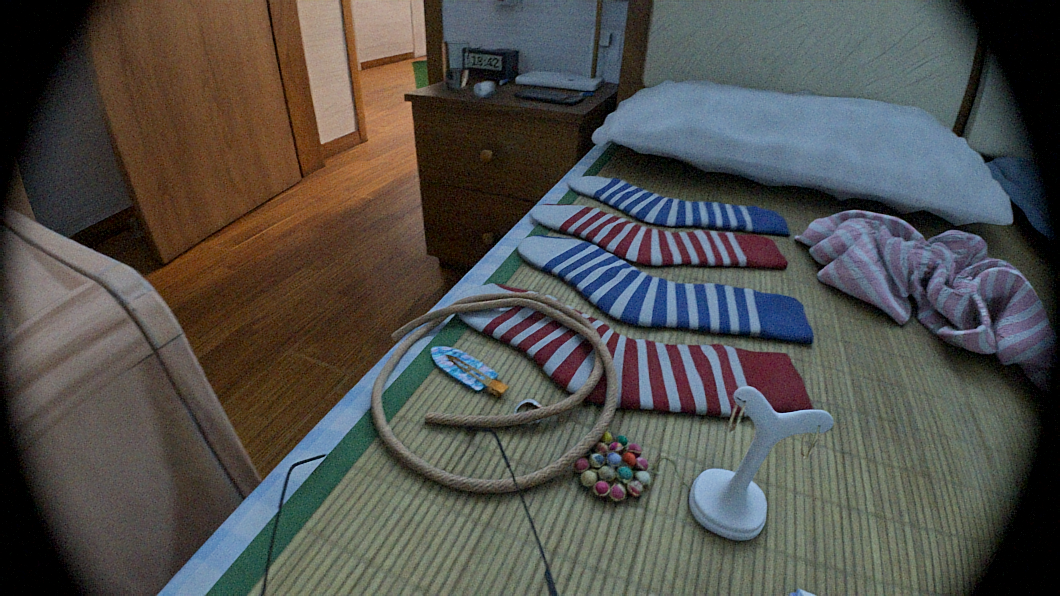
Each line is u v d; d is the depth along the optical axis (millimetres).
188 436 284
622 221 577
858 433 319
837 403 344
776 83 952
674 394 339
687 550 251
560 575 239
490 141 1097
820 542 253
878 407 340
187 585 225
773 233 577
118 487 242
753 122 665
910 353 394
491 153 1110
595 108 1040
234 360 1084
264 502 271
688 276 490
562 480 287
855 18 825
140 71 1191
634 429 322
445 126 1121
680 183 714
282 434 915
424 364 368
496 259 516
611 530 261
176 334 262
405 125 2805
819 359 386
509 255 514
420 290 1350
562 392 348
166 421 267
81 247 269
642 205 618
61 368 205
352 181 2034
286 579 229
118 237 1588
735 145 648
